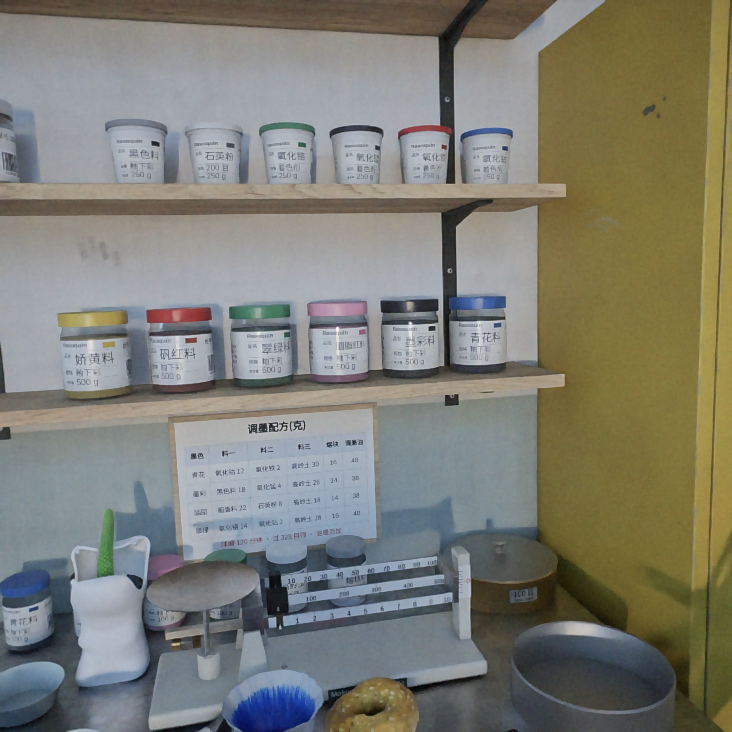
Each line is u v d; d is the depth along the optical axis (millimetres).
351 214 1165
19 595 1004
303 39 1112
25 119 1035
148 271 1102
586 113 1055
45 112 1040
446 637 969
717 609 888
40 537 1116
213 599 847
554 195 1032
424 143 1041
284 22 1074
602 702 844
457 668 898
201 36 1076
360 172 1035
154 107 1074
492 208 1157
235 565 943
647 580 971
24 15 1018
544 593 1090
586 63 1047
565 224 1139
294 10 1029
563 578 1223
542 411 1265
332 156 1146
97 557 1000
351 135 1023
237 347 1031
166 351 986
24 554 1113
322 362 1043
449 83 1170
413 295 1208
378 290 1192
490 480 1287
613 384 1025
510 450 1289
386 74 1149
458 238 1214
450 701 862
